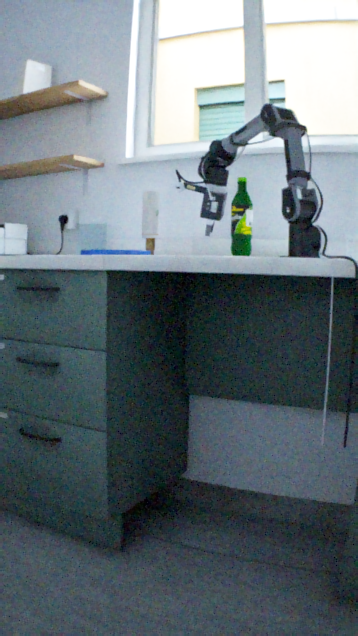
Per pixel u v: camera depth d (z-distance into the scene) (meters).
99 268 1.462
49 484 1.627
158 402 1.768
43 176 2.255
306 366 1.720
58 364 1.567
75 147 2.169
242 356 1.821
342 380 1.667
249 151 1.803
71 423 1.565
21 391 1.652
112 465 1.539
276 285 1.753
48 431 1.610
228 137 1.586
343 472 1.732
